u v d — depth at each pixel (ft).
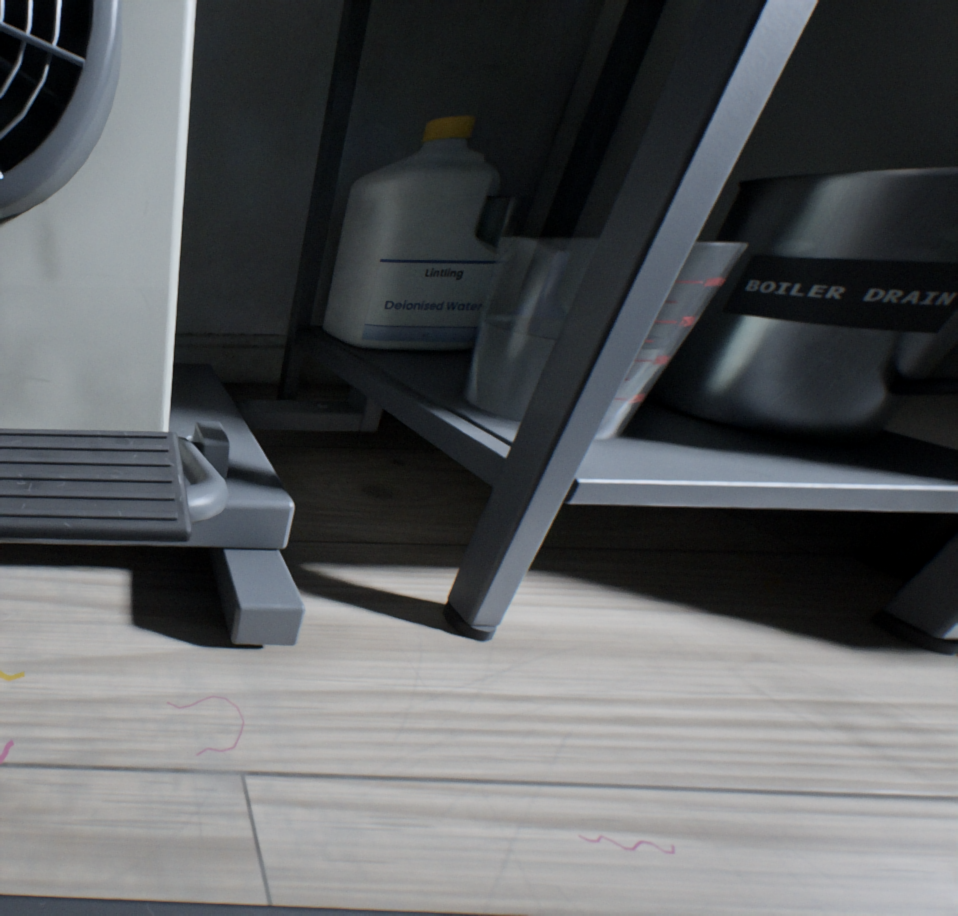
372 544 1.307
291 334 2.081
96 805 0.715
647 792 0.739
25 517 0.594
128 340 0.952
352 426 1.605
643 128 1.730
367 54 1.987
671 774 0.764
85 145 0.717
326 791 0.736
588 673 0.935
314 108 2.074
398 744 0.804
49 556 1.247
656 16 1.563
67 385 0.998
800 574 1.209
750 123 0.604
